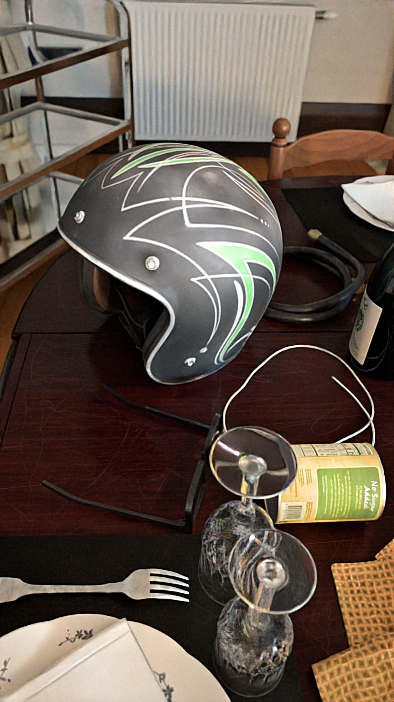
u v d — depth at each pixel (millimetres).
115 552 507
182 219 539
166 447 607
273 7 2656
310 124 3177
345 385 693
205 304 576
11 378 682
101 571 492
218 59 2806
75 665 407
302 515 501
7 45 1915
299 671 437
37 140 2059
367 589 488
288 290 853
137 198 540
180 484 570
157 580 472
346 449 520
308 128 3191
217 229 552
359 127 3202
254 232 581
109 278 732
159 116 2974
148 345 615
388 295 623
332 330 779
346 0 2781
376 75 3028
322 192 1130
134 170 555
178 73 2838
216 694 400
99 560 500
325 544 523
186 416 643
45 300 811
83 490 560
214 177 567
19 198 2365
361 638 456
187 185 549
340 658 432
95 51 1879
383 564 496
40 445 603
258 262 593
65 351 724
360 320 678
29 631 429
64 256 907
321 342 757
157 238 537
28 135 2096
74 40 2011
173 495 559
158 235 537
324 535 530
